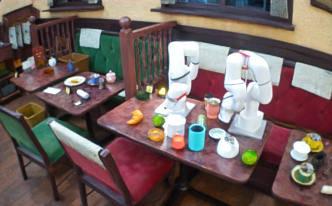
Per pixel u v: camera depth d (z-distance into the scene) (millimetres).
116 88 1983
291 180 1059
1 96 3001
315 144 1208
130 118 1583
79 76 2236
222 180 1930
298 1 1519
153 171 1489
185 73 1322
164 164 1558
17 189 1766
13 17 3148
